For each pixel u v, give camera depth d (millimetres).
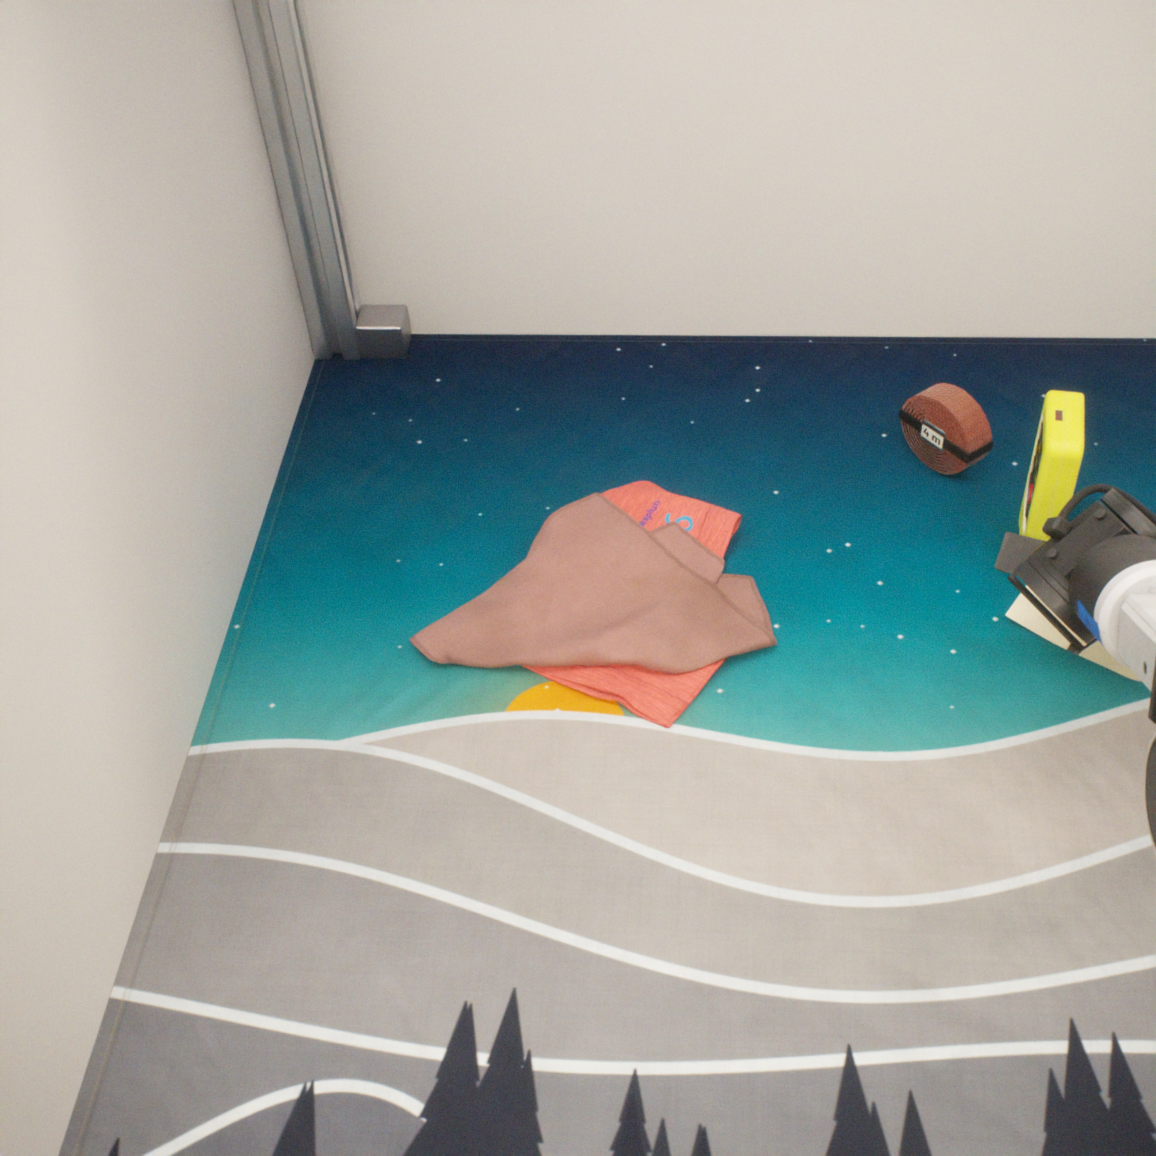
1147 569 735
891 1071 856
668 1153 829
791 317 1321
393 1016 894
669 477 1214
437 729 1044
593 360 1325
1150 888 931
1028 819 970
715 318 1328
